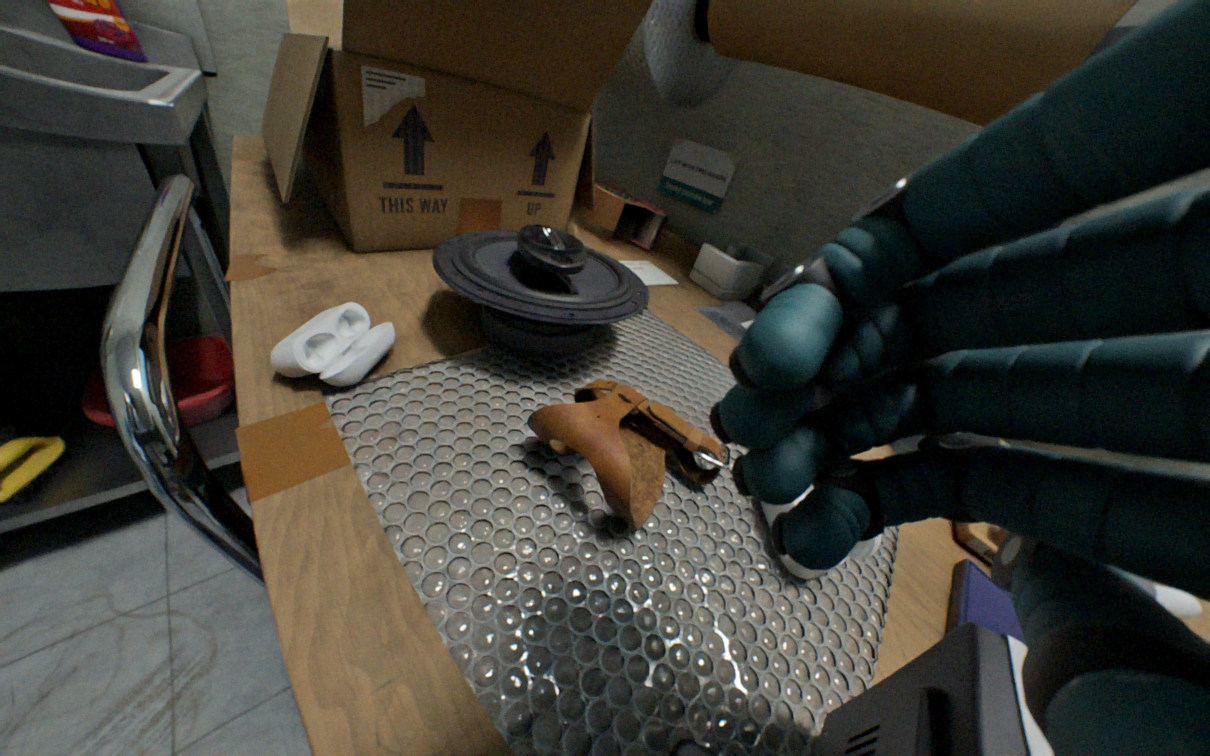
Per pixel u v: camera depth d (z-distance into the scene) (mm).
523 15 243
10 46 405
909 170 423
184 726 443
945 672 69
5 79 253
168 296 161
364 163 262
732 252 527
